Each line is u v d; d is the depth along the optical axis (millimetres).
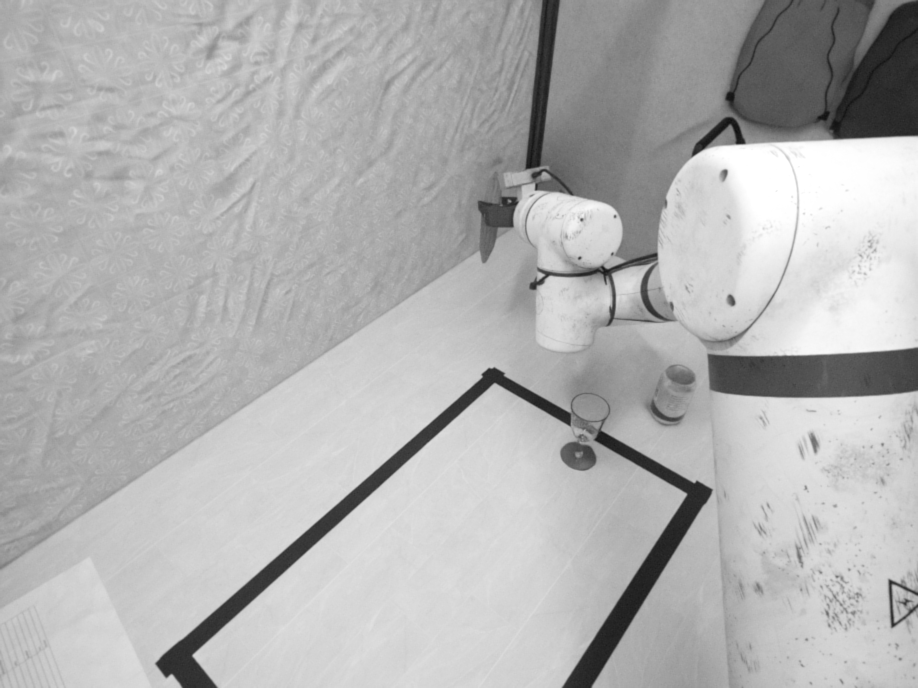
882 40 1768
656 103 2330
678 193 426
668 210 443
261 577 908
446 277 1511
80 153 743
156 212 852
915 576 361
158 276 899
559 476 1057
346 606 877
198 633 846
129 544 947
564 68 2480
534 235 954
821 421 362
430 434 1124
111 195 794
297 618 863
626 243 2746
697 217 403
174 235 889
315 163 1037
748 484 395
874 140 389
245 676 805
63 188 746
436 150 1278
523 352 1302
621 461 1084
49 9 658
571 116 2576
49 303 793
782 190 349
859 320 354
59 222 759
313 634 847
